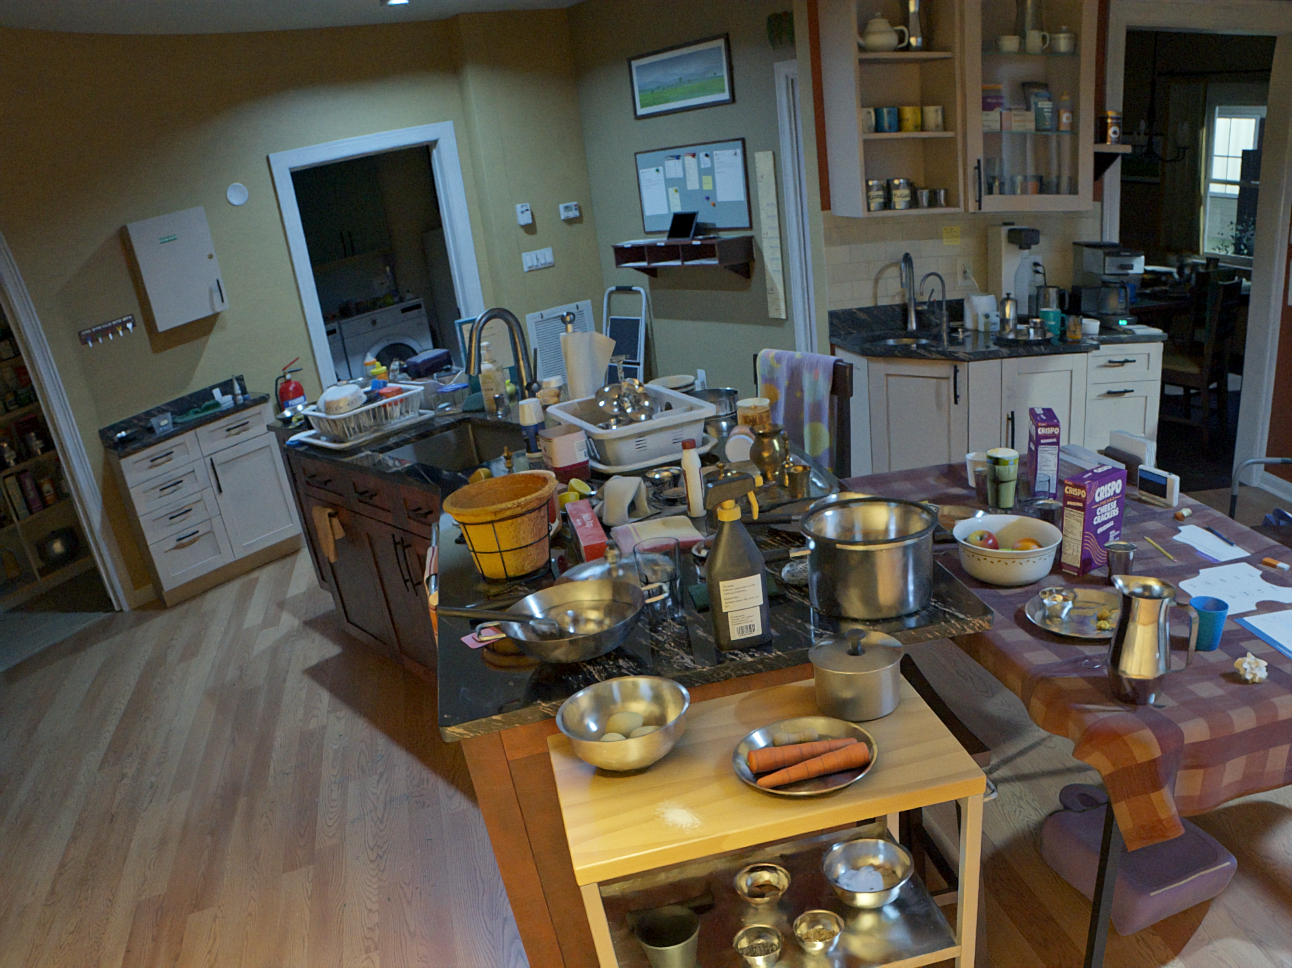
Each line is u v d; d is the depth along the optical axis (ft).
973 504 8.325
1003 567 6.814
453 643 5.813
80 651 15.234
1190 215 22.637
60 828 10.796
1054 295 11.999
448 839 9.648
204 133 12.958
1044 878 8.488
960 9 9.064
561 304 18.572
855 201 10.486
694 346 18.083
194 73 12.457
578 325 19.095
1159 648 5.445
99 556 15.649
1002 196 10.624
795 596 5.822
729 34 13.129
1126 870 7.746
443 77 14.808
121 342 13.877
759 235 15.360
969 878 4.929
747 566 5.067
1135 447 8.355
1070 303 12.750
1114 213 12.008
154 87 12.238
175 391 14.970
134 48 11.891
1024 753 9.890
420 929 8.691
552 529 6.897
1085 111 10.097
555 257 17.904
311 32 13.130
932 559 5.514
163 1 10.766
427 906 8.917
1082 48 9.572
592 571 6.018
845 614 5.509
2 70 11.207
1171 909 7.801
